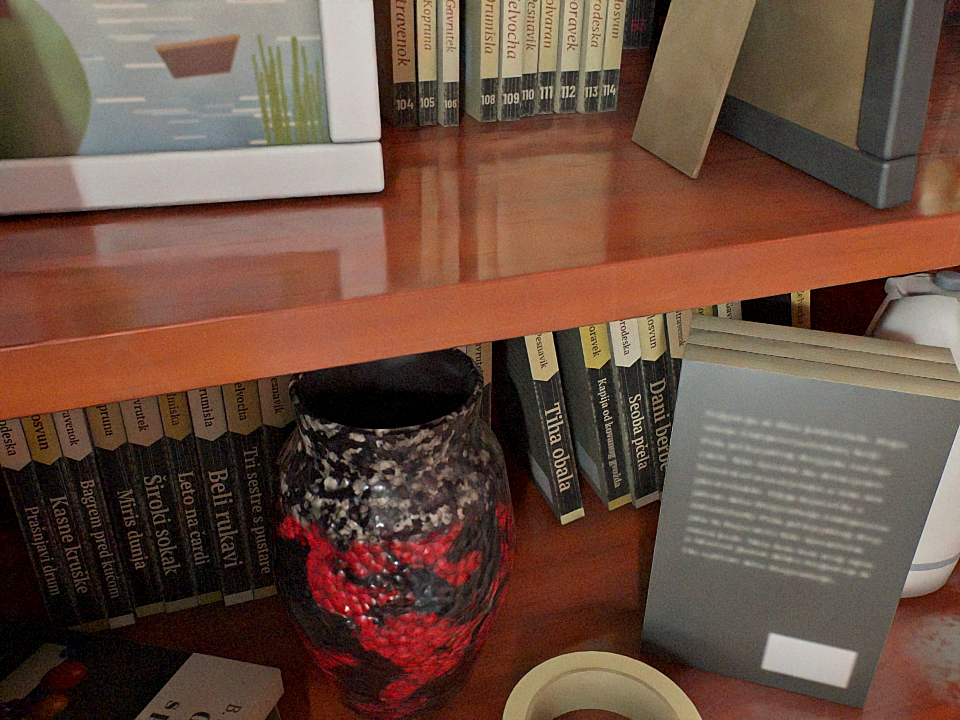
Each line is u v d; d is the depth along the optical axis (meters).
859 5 0.249
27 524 0.492
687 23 0.292
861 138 0.260
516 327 0.227
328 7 0.245
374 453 0.392
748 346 0.439
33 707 0.461
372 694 0.461
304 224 0.248
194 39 0.244
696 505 0.466
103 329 0.193
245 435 0.505
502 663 0.524
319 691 0.505
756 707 0.500
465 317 0.220
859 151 0.263
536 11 0.333
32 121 0.242
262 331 0.203
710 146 0.319
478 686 0.509
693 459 0.452
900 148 0.251
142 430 0.489
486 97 0.339
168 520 0.523
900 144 0.251
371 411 0.497
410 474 0.402
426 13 0.319
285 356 0.208
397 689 0.456
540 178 0.286
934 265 0.268
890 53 0.240
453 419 0.398
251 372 0.207
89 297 0.206
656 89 0.308
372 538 0.401
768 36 0.293
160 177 0.251
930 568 0.554
